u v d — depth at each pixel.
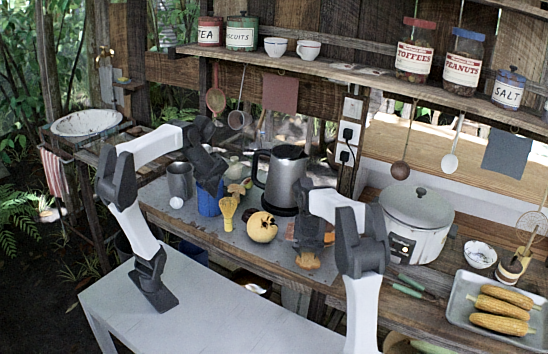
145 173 1.466
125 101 2.056
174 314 0.934
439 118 4.208
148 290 0.967
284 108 1.379
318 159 3.619
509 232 1.679
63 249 2.151
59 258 2.073
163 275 1.062
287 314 0.973
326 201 0.778
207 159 1.035
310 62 1.163
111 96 2.070
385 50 1.155
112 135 2.255
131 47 1.862
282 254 1.138
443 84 0.991
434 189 1.856
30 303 1.703
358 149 1.421
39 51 1.782
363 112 1.351
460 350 0.909
